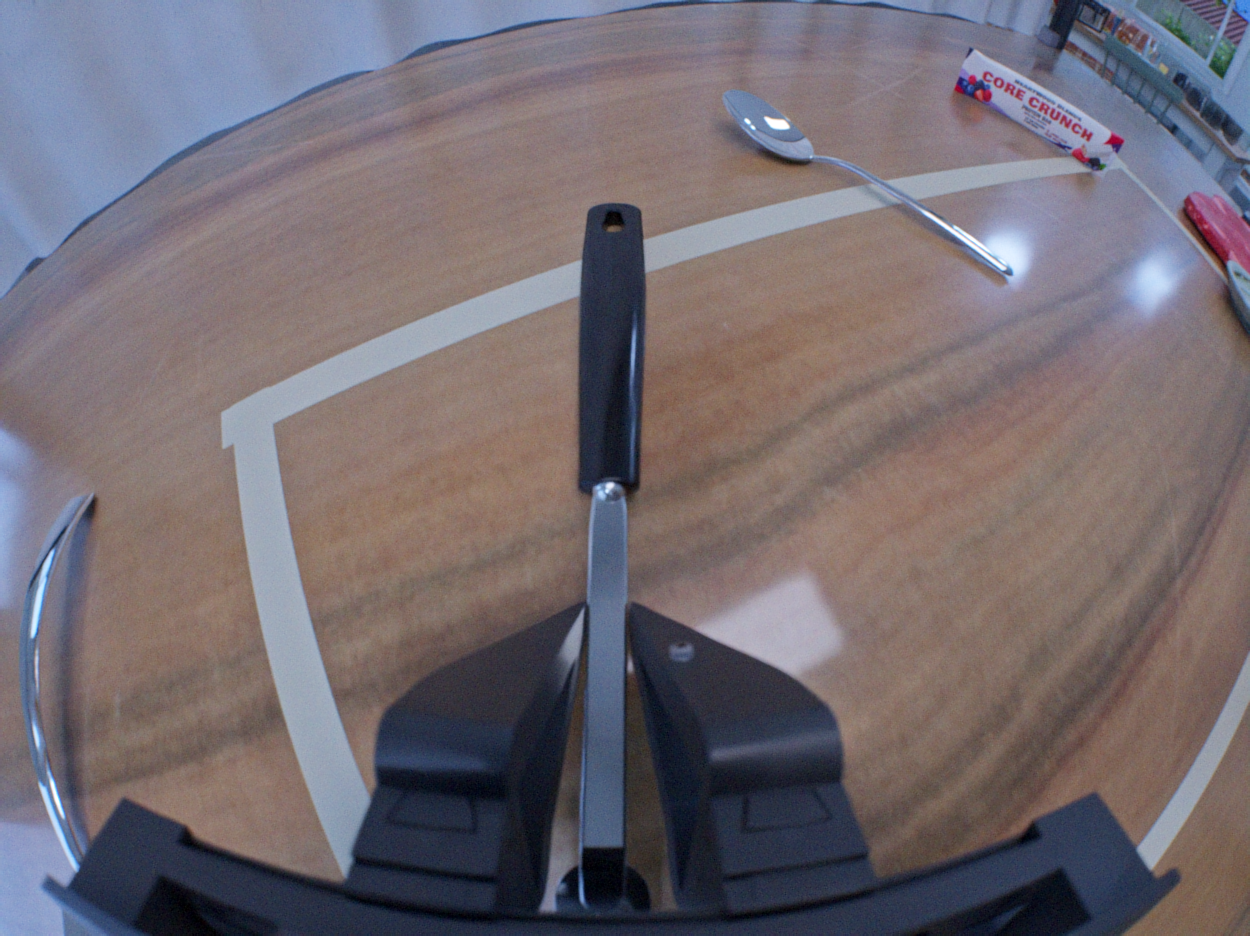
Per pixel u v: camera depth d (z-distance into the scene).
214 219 0.246
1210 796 0.096
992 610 0.144
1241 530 0.149
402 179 0.246
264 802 0.119
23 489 0.165
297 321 0.202
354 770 0.126
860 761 0.127
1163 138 0.394
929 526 0.158
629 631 0.139
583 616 0.133
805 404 0.179
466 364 0.188
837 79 0.308
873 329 0.195
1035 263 0.221
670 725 0.105
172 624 0.142
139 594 0.146
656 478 0.167
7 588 0.141
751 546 0.157
